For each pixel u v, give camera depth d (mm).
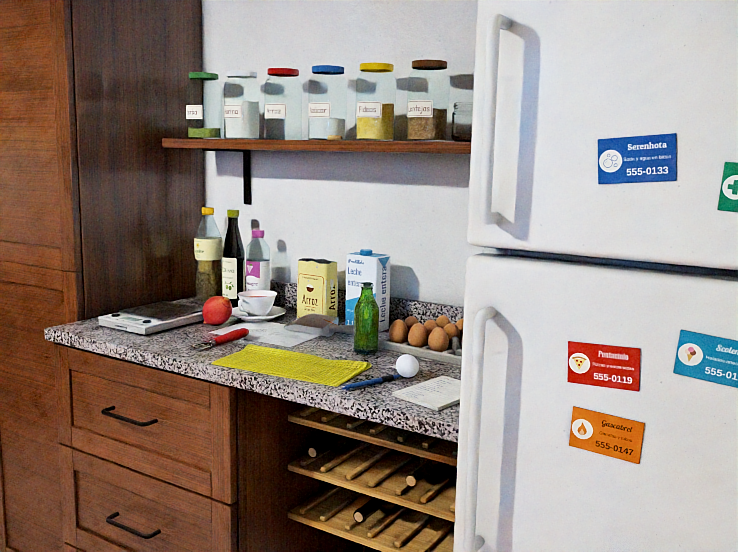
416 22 1707
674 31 818
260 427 1523
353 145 1608
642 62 840
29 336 1944
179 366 1482
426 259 1774
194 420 1510
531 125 919
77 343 1654
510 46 920
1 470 2097
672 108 829
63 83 1722
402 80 1746
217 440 1469
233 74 1838
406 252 1801
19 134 1853
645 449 895
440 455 1405
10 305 1973
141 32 1882
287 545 1654
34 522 2048
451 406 1242
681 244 843
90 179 1796
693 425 861
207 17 2048
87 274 1818
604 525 935
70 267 1798
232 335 1612
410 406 1238
